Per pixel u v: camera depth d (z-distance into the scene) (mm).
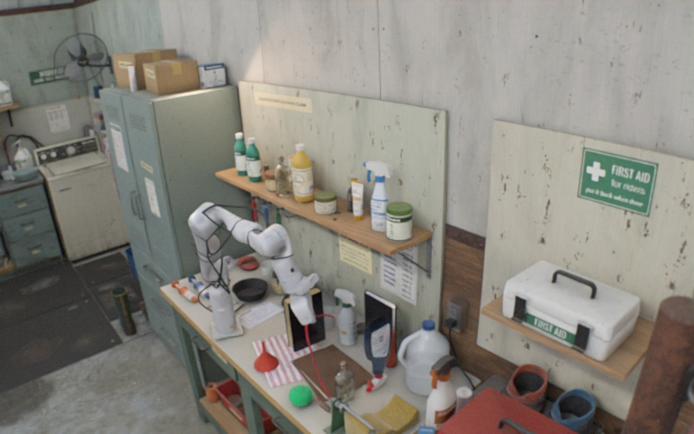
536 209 1425
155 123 2334
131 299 4158
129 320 3653
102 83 4531
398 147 1784
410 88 1682
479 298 1728
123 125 2703
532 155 1382
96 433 2776
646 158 1133
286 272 1532
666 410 710
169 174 2455
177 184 2499
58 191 4517
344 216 1938
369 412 1642
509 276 1573
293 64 2143
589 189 1276
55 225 4962
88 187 4699
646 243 1193
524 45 1313
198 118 2469
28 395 3068
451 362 1342
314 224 2354
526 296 1228
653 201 1150
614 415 1400
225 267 2045
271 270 2516
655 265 1190
